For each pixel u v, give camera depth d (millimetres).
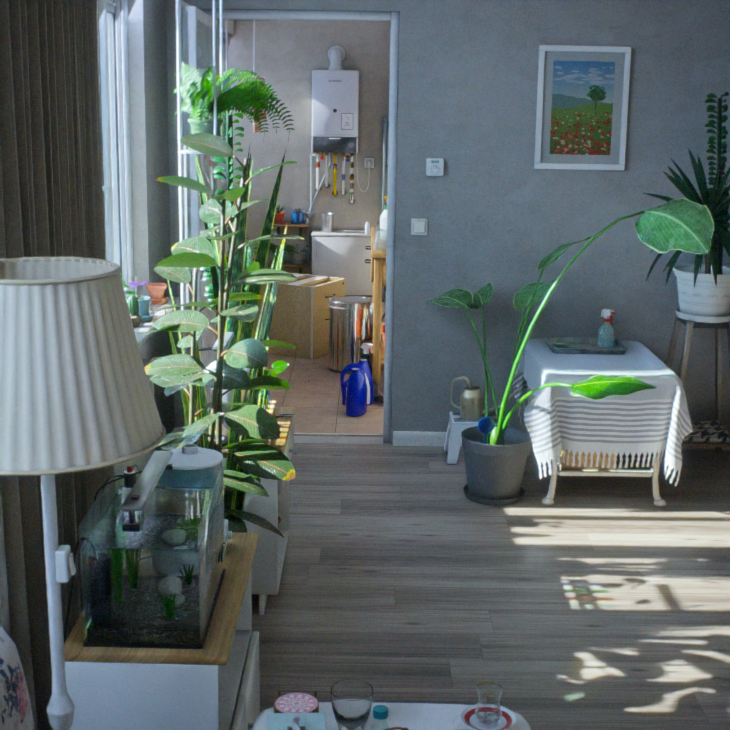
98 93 2971
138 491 2450
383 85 10201
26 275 2109
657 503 5226
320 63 10162
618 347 5690
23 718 1785
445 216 5848
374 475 5619
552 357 5472
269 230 4279
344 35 10108
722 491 5452
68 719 2151
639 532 4924
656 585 4387
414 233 5861
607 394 4611
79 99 2779
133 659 2396
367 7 5623
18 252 2292
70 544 2747
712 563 4601
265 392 4028
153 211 5407
